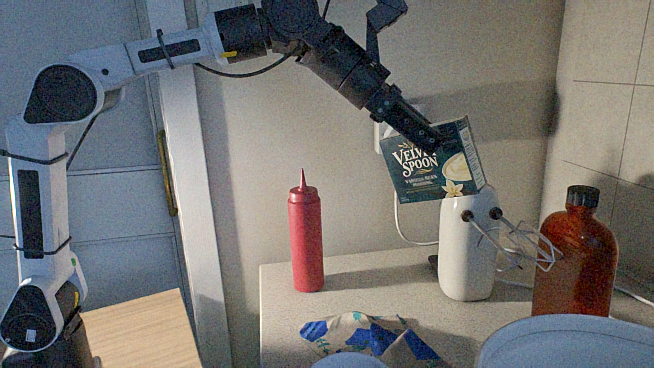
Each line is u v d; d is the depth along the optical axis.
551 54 0.836
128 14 0.958
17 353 0.528
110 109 0.524
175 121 0.744
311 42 0.472
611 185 0.730
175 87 0.729
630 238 0.703
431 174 0.508
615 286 0.671
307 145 0.809
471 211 0.602
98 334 0.694
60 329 0.520
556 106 0.857
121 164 1.048
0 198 1.011
